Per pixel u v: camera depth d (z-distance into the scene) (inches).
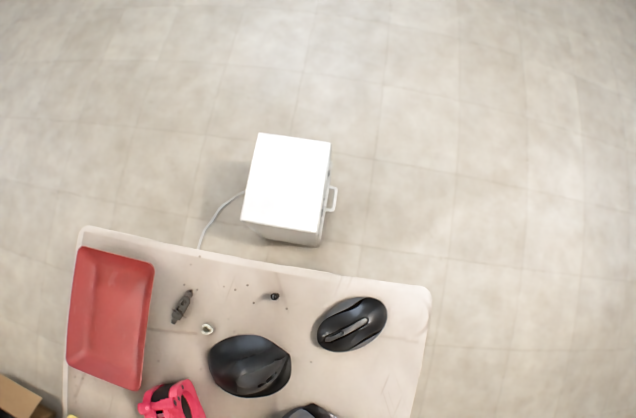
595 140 53.61
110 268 19.11
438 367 47.68
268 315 18.81
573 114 54.44
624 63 56.94
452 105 54.47
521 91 55.07
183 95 55.07
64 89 55.99
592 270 49.62
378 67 55.62
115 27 58.11
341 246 50.84
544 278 49.62
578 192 51.95
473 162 52.84
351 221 51.43
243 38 56.81
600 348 47.19
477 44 56.63
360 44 56.41
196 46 56.71
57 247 50.92
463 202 51.78
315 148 36.00
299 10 57.76
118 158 53.38
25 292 49.53
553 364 47.12
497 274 49.88
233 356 17.43
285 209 34.98
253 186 35.38
